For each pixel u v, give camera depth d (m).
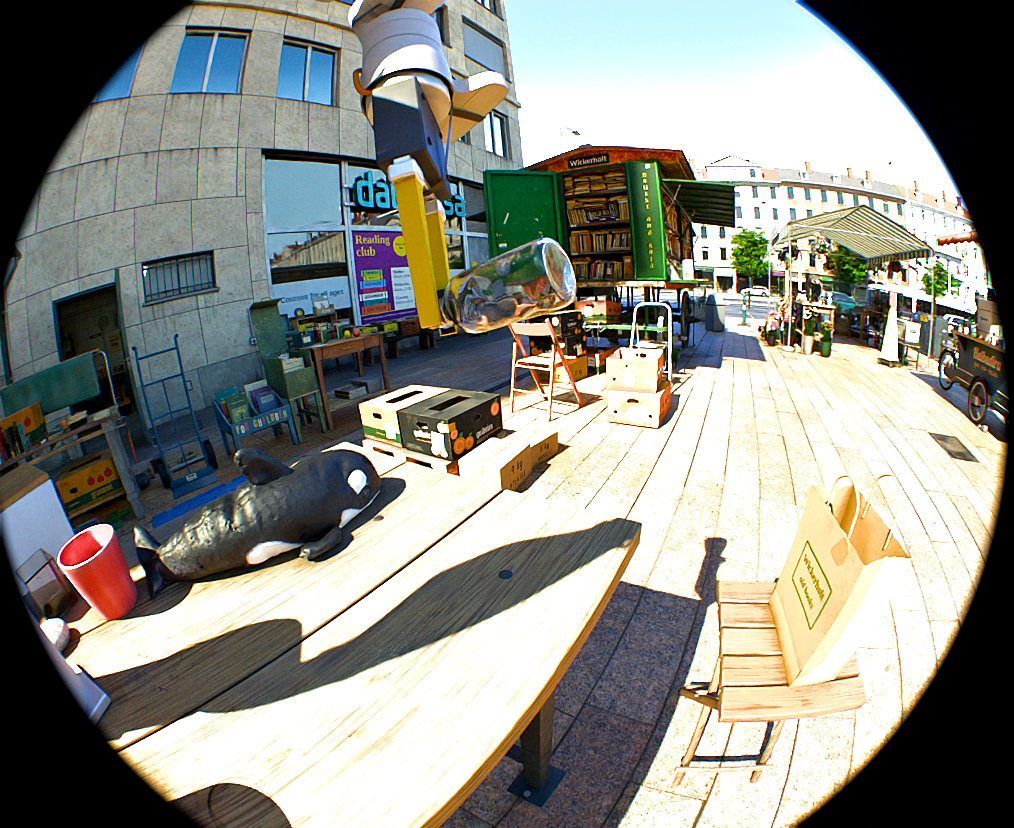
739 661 0.471
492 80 0.221
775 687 0.392
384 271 7.395
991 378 1.333
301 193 5.553
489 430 2.373
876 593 0.298
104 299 4.940
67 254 2.275
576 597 0.346
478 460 1.972
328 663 0.272
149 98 2.408
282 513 0.407
